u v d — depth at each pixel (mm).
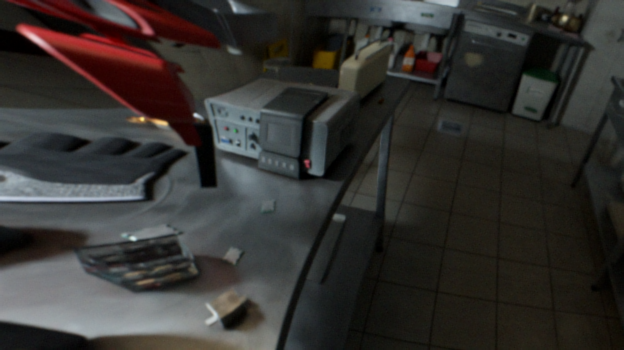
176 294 412
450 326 1616
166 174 555
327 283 1254
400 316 1550
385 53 1070
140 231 459
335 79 1114
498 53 2905
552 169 2937
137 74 332
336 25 2901
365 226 1537
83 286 396
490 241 2109
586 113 3574
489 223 2217
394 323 1512
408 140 2554
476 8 2740
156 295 404
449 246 1969
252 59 1859
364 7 2379
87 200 475
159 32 337
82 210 466
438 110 3035
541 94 3291
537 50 3513
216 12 1308
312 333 1079
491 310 1765
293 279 546
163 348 365
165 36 340
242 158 673
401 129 2629
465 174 2491
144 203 498
